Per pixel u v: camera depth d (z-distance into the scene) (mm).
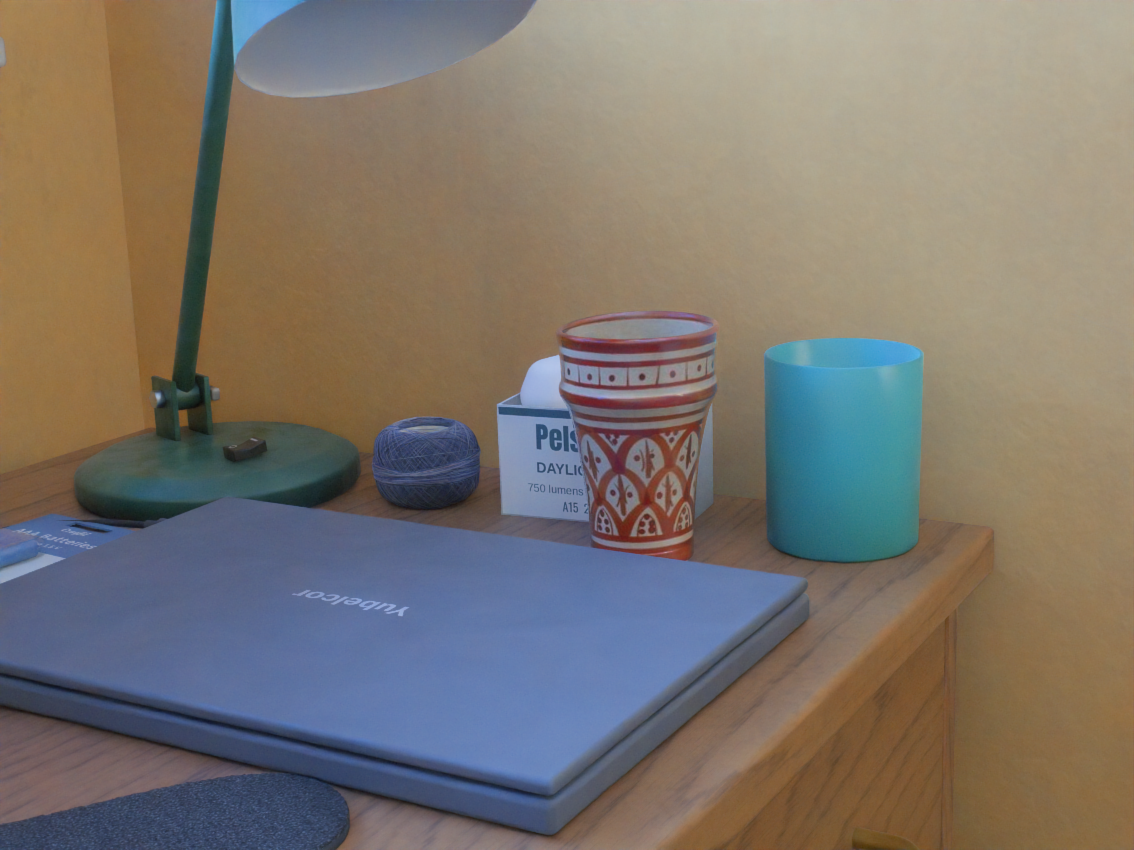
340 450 1015
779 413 845
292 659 680
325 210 1121
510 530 916
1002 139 890
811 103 938
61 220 1160
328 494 980
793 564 844
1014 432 922
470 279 1076
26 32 1119
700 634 692
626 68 989
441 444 947
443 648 686
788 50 938
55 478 1056
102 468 983
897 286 937
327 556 810
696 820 584
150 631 717
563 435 920
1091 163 870
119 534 919
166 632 715
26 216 1133
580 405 824
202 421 1051
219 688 652
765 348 985
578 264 1034
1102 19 852
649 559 789
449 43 863
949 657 895
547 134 1025
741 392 999
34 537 919
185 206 1181
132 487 954
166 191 1186
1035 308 901
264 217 1148
